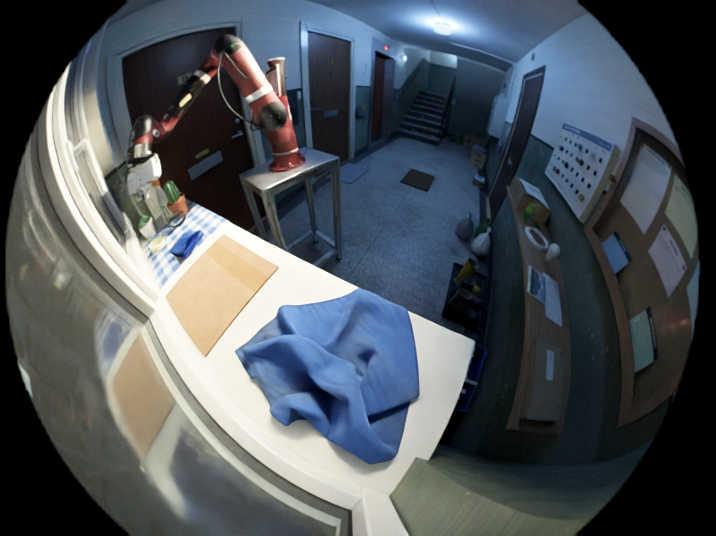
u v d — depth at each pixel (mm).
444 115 3597
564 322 397
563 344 350
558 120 504
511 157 1621
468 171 3116
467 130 4469
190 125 804
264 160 1592
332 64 1512
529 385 295
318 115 1914
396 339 330
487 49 1062
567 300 448
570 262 481
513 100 1427
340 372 272
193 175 1054
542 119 730
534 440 253
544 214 702
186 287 375
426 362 302
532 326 410
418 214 2095
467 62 1969
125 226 384
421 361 304
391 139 3954
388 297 1465
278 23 640
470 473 126
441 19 720
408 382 277
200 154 1021
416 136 4041
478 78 2319
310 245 1776
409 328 341
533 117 888
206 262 425
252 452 162
